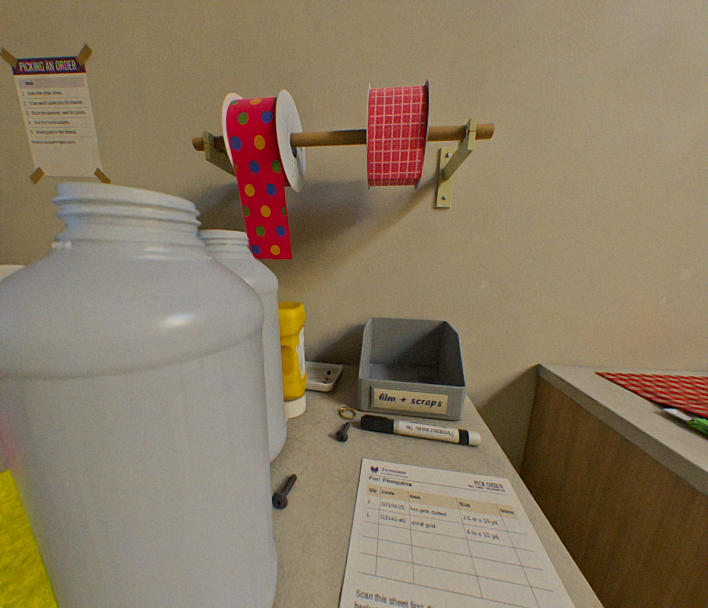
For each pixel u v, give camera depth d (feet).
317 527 0.623
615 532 0.994
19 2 1.369
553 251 1.348
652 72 1.135
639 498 0.909
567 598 0.494
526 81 1.195
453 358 1.203
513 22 1.151
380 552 0.569
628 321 1.384
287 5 1.234
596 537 1.077
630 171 1.229
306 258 1.510
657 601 0.841
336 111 1.314
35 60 1.427
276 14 1.248
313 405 1.143
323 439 0.927
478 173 1.305
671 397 1.101
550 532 0.616
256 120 0.937
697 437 0.863
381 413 1.088
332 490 0.723
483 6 1.150
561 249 1.341
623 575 0.957
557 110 1.207
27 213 1.654
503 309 1.446
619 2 1.095
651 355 1.411
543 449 1.432
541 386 1.468
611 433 1.025
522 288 1.408
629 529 0.940
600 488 1.066
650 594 0.863
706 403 1.032
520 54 1.175
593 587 1.083
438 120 1.272
